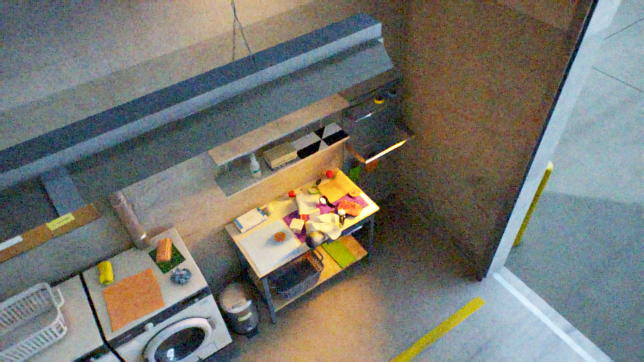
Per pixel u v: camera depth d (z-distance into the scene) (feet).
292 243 11.997
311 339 13.123
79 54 7.791
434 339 12.936
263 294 13.524
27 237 9.257
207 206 11.740
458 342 12.841
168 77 8.973
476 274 14.105
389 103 12.501
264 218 12.498
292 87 5.155
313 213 12.325
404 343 12.902
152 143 4.580
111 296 9.952
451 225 14.491
